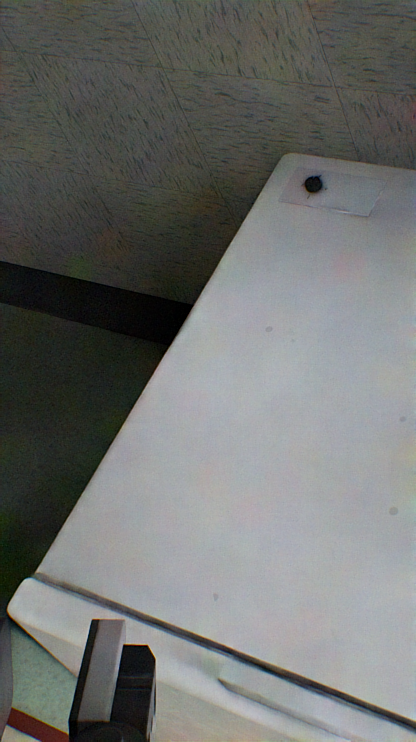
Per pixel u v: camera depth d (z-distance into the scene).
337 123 1.789
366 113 1.739
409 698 1.282
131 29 1.833
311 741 1.289
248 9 1.672
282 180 1.797
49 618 1.478
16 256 2.718
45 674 2.124
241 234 1.761
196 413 1.595
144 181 2.186
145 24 1.807
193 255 2.330
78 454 2.388
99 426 2.412
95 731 0.205
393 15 1.553
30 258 2.692
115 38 1.870
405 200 1.695
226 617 1.406
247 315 1.665
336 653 1.337
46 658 2.142
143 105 1.986
